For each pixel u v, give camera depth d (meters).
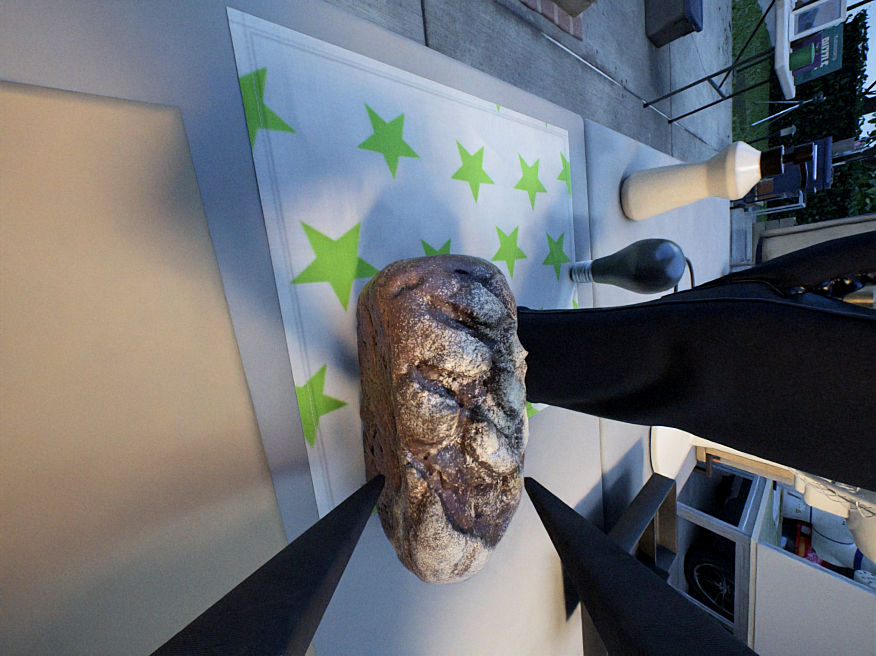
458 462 0.123
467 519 0.126
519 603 0.315
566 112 0.341
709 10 3.405
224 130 0.151
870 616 1.020
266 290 0.165
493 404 0.134
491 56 1.301
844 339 0.128
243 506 0.161
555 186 0.329
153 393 0.138
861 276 0.133
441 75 0.232
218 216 0.151
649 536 0.400
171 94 0.139
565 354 0.234
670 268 0.264
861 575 1.472
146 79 0.134
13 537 0.115
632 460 0.489
